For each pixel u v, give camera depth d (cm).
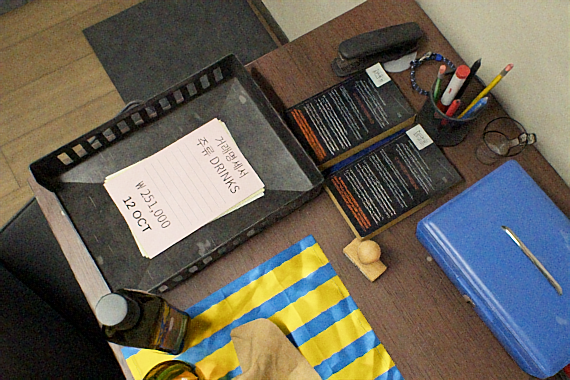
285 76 93.8
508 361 79.5
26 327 86.8
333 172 86.0
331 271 83.3
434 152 86.9
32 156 167.7
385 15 97.6
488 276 75.0
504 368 79.2
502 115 91.5
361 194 84.9
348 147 87.5
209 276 83.1
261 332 76.0
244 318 81.1
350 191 85.0
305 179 87.6
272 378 76.4
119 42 179.6
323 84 93.4
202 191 86.3
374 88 90.6
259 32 181.0
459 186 87.7
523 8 76.7
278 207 86.1
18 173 166.0
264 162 88.5
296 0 149.8
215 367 79.1
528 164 88.8
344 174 85.9
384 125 88.7
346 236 85.1
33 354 77.8
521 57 82.1
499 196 78.5
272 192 86.9
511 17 79.7
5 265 111.8
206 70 87.4
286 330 80.6
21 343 78.8
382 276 83.2
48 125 170.9
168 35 180.5
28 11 183.6
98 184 87.3
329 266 83.6
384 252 84.3
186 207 85.5
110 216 85.7
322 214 86.2
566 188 87.6
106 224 85.3
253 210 86.0
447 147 89.8
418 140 87.6
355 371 78.9
